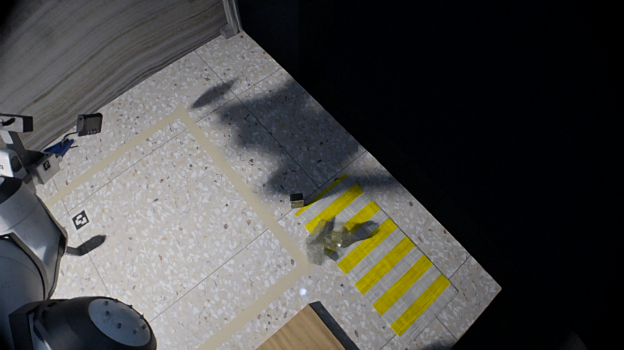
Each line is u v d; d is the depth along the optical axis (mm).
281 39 1523
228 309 772
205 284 795
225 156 936
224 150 944
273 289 793
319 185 905
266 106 1008
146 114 991
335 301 785
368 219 867
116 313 262
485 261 1677
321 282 802
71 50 781
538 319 1551
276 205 880
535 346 1496
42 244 476
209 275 804
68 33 740
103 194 883
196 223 856
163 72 1059
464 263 824
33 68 732
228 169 920
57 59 769
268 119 989
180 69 1064
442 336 753
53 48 738
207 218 862
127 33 868
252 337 748
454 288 797
